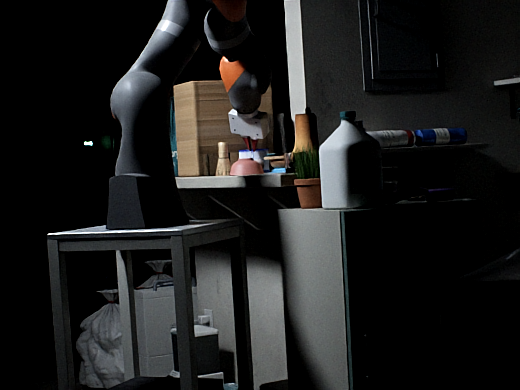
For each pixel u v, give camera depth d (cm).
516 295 188.3
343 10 385.7
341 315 287.1
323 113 381.4
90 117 727.0
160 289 448.1
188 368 289.1
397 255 292.1
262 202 385.0
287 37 386.3
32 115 738.8
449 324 193.5
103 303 700.5
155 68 316.0
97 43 726.4
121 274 339.8
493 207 418.2
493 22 419.2
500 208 419.9
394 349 291.6
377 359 288.9
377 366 288.9
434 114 404.7
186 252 289.6
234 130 362.3
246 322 325.9
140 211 301.0
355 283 284.8
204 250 432.7
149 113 303.9
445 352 194.0
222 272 419.6
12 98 727.1
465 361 192.2
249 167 349.5
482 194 415.6
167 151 310.2
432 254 297.7
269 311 388.0
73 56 719.0
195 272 453.5
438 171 405.4
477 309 191.3
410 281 294.1
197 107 376.8
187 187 373.1
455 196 409.2
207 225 303.0
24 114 726.6
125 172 308.0
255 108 353.7
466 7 412.7
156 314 443.1
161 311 444.1
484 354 190.6
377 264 289.0
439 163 405.6
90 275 694.3
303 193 307.2
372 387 288.1
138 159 306.3
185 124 384.2
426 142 392.3
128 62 693.0
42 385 489.0
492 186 418.0
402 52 396.6
